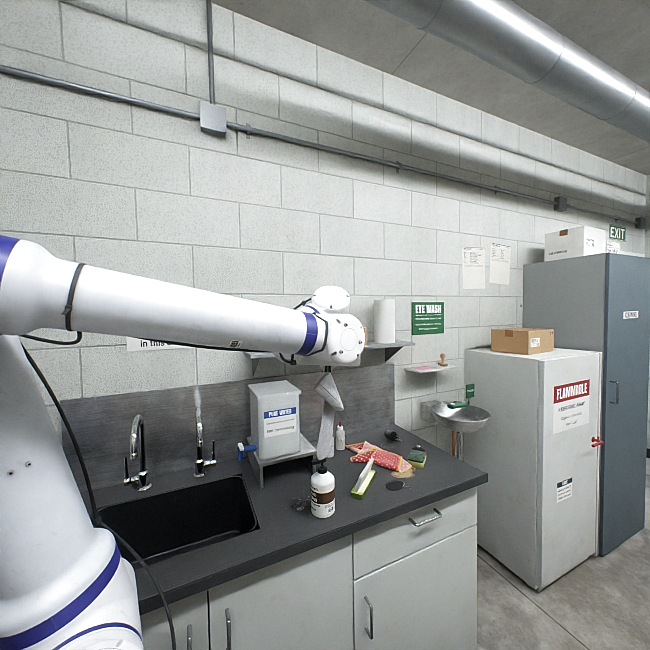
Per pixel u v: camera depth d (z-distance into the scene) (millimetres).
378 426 1681
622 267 1823
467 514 1202
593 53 1541
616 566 1782
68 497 460
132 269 1169
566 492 1655
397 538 1052
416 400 1812
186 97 1230
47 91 1046
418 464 1240
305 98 1448
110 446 1147
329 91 1500
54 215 1065
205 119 1225
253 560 794
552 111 1986
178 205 1230
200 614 779
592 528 1791
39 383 1063
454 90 1780
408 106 1712
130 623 472
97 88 1105
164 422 1223
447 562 1162
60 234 1073
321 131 1489
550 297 2045
